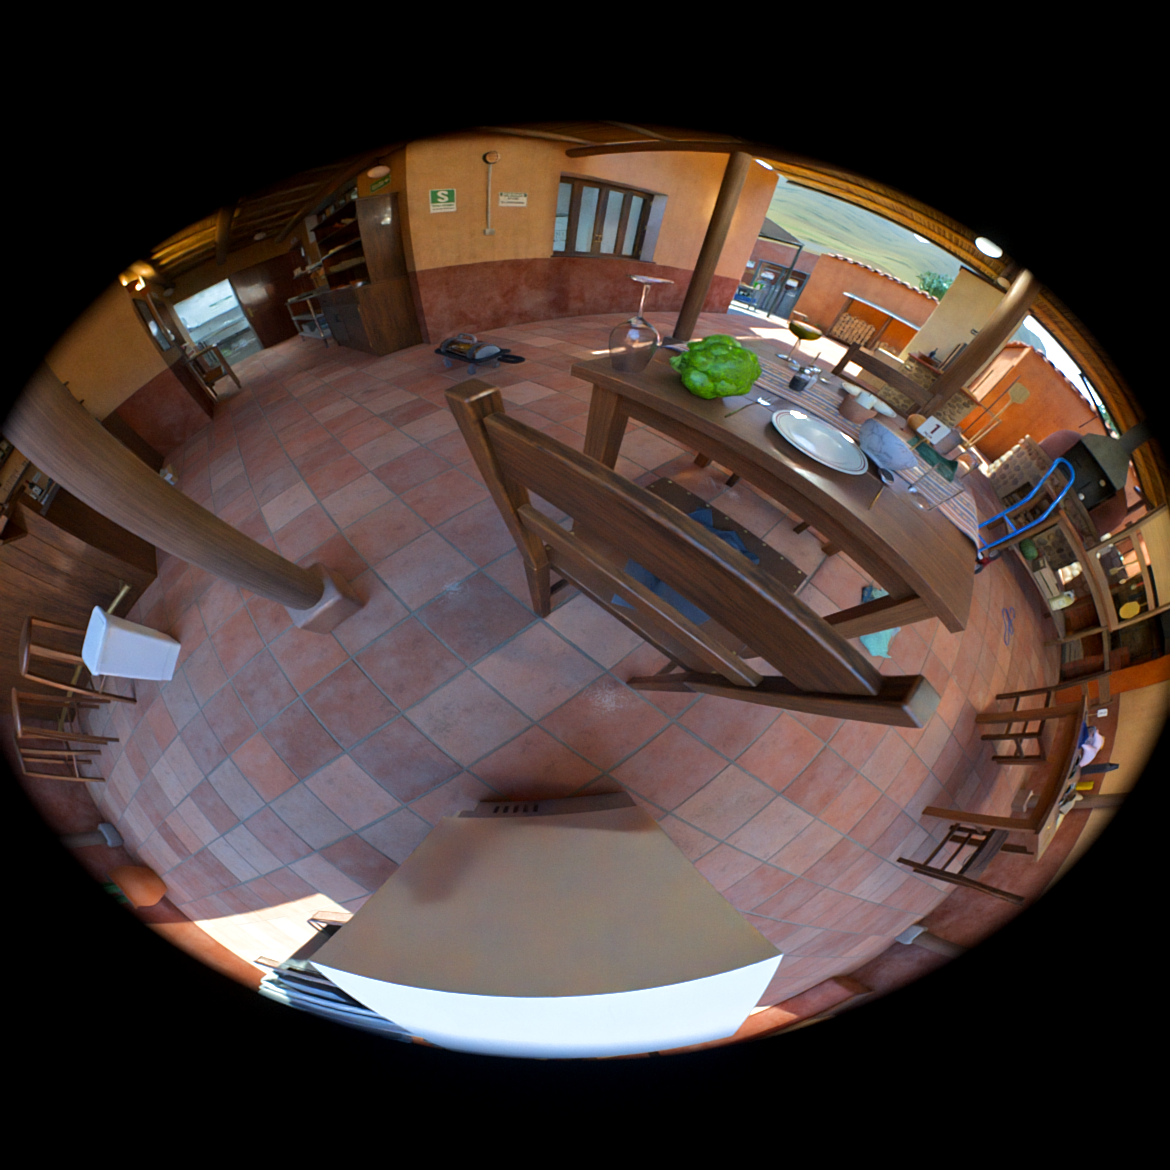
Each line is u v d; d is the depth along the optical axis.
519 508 0.371
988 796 0.652
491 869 0.371
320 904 0.437
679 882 0.292
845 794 0.804
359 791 0.753
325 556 1.081
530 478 0.258
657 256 1.720
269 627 0.948
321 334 1.879
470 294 1.574
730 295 2.868
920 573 0.335
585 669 0.985
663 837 0.473
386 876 0.599
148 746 0.590
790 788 0.830
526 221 0.861
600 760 0.871
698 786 0.841
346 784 0.757
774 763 0.873
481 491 1.235
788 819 0.773
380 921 0.155
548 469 0.220
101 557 0.561
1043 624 1.255
